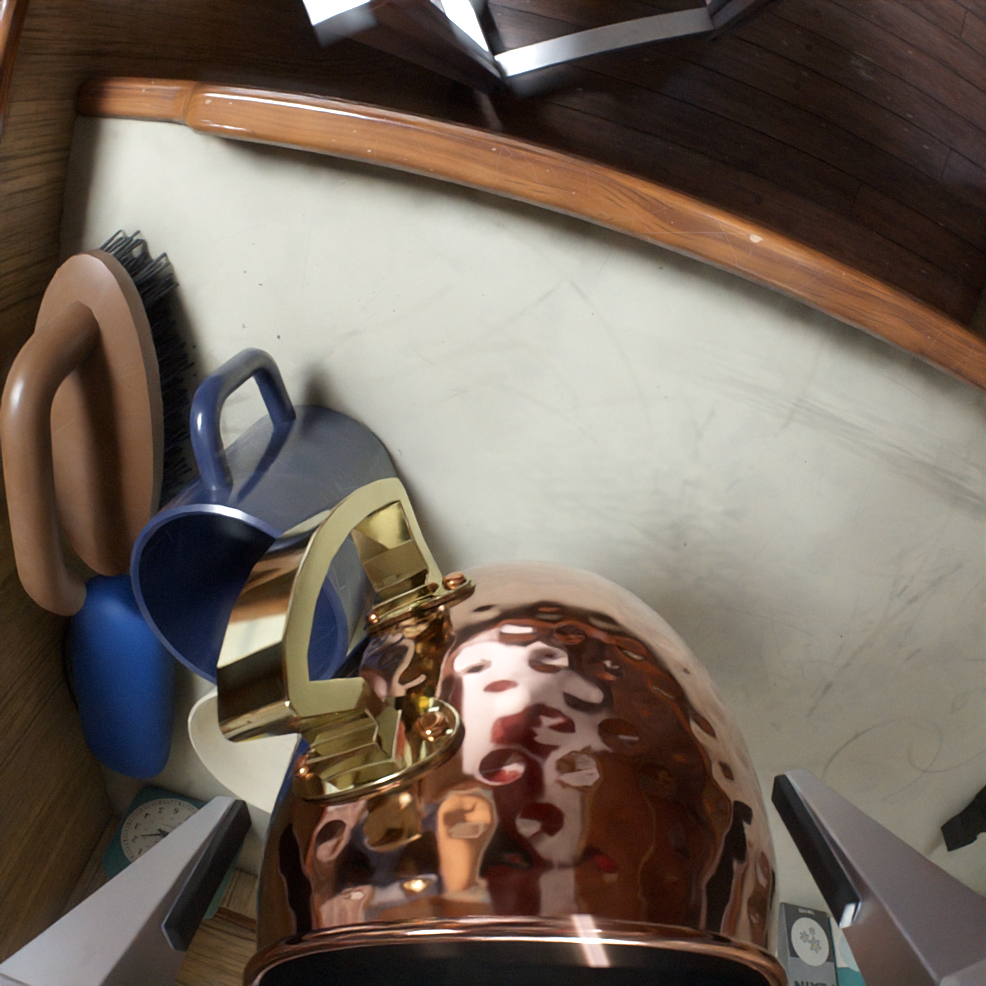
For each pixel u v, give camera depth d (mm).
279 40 371
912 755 336
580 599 123
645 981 123
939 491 258
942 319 195
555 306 246
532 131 961
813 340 238
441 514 294
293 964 107
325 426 260
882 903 60
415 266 245
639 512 282
